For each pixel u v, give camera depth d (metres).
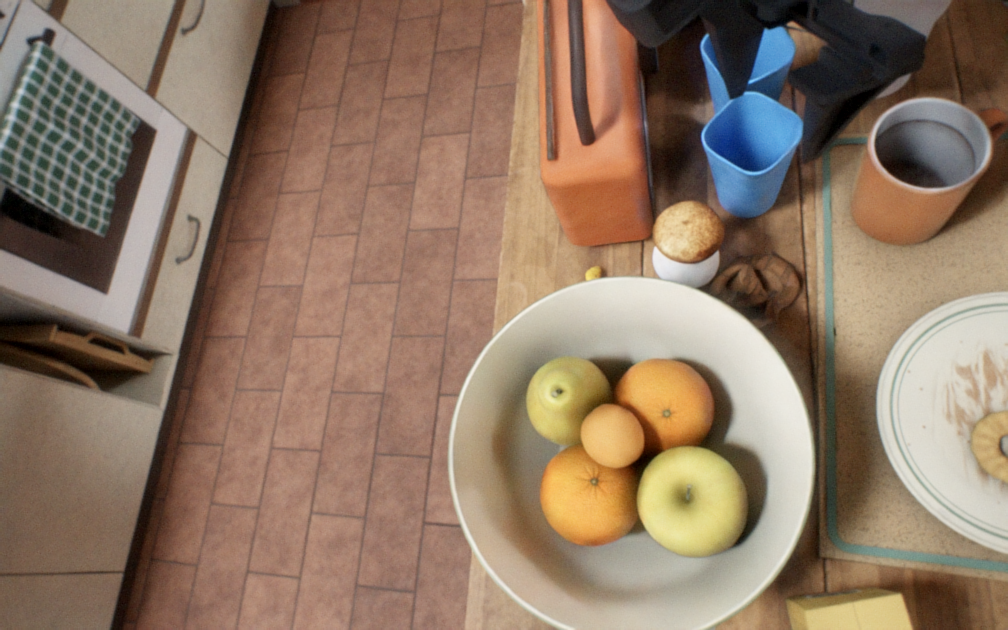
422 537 1.515
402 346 1.695
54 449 1.419
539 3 0.564
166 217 1.726
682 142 0.630
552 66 0.533
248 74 2.045
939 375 0.490
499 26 1.971
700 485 0.437
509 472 0.524
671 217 0.517
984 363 0.484
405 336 1.705
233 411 1.773
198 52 1.843
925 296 0.519
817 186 0.574
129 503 1.600
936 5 0.481
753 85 0.523
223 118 1.937
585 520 0.461
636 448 0.452
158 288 1.699
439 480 1.548
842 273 0.544
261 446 1.712
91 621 1.494
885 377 0.493
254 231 1.967
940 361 0.491
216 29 1.912
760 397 0.471
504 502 0.506
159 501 1.743
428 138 1.901
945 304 0.513
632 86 0.512
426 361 1.662
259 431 1.729
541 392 0.461
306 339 1.785
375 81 2.036
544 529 0.511
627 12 0.318
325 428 1.680
